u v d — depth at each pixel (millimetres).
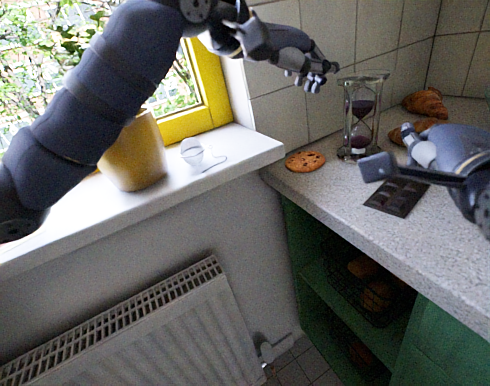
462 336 303
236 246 677
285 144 596
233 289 748
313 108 589
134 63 240
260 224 683
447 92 701
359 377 834
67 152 261
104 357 490
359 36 562
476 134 260
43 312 504
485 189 170
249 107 522
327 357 900
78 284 513
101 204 398
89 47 241
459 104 643
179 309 529
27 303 482
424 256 304
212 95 564
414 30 632
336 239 832
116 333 483
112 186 447
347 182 463
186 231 581
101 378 518
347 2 514
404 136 330
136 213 375
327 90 586
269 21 458
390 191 405
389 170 193
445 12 634
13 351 510
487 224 163
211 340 637
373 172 200
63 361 459
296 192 478
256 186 620
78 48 341
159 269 591
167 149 549
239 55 304
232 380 769
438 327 331
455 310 270
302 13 480
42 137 252
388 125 627
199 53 515
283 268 820
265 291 829
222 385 755
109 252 514
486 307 245
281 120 562
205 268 585
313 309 972
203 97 576
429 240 321
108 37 234
